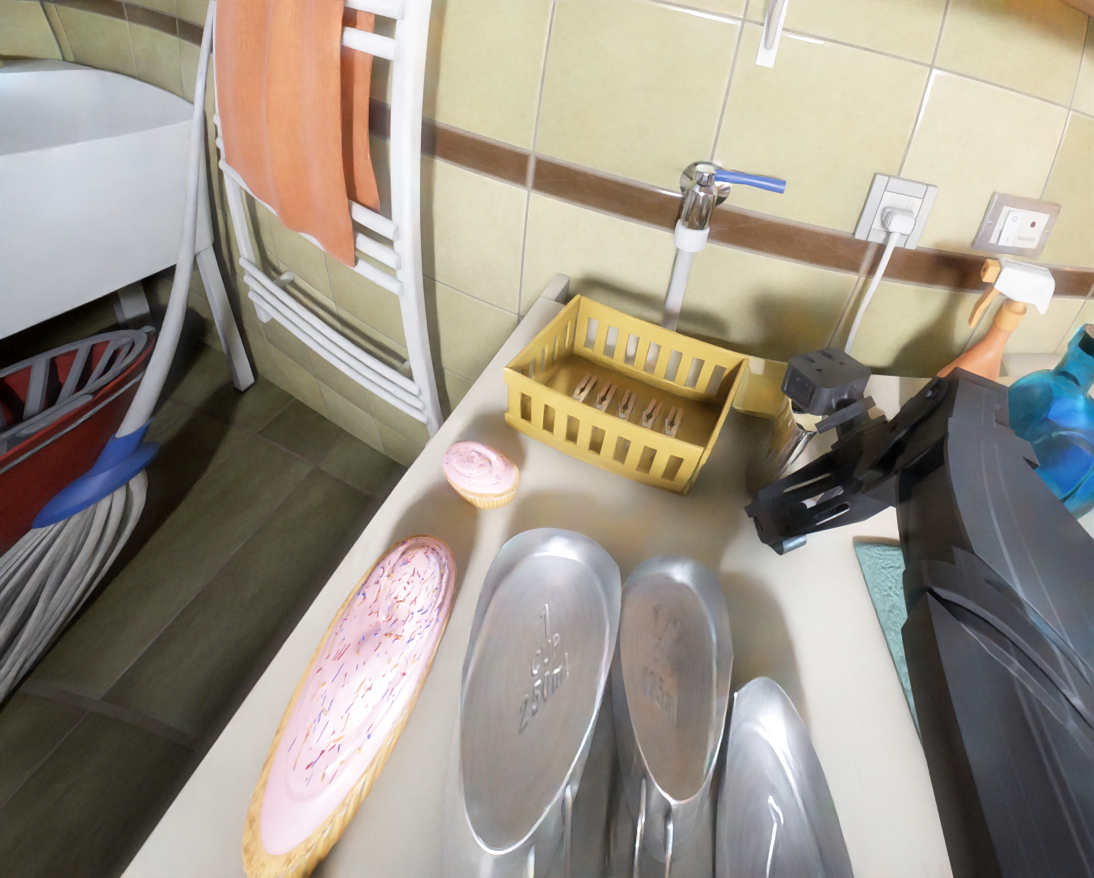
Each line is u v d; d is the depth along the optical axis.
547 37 0.582
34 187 0.571
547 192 0.620
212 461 0.820
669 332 0.450
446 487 0.279
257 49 0.543
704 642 0.220
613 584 0.221
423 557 0.199
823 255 0.570
